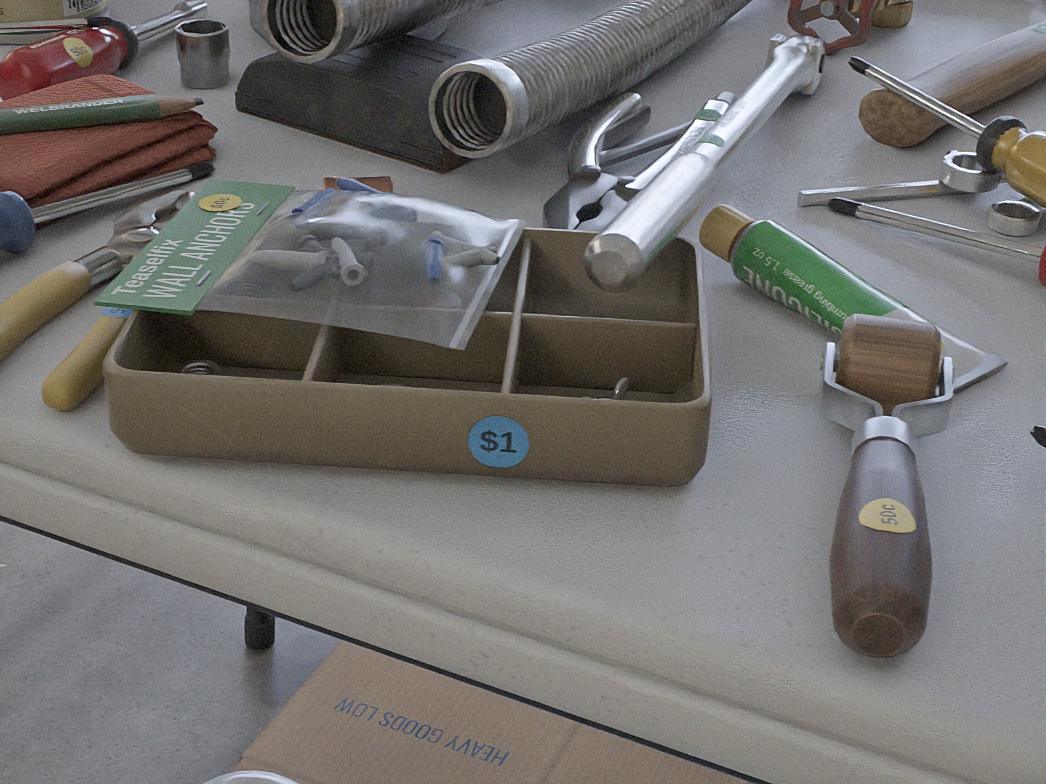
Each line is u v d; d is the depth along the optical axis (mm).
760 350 593
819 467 526
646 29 805
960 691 433
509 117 670
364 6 710
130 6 919
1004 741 419
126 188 677
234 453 510
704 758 461
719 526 495
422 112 716
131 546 528
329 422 500
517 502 503
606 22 792
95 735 1465
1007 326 616
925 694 431
